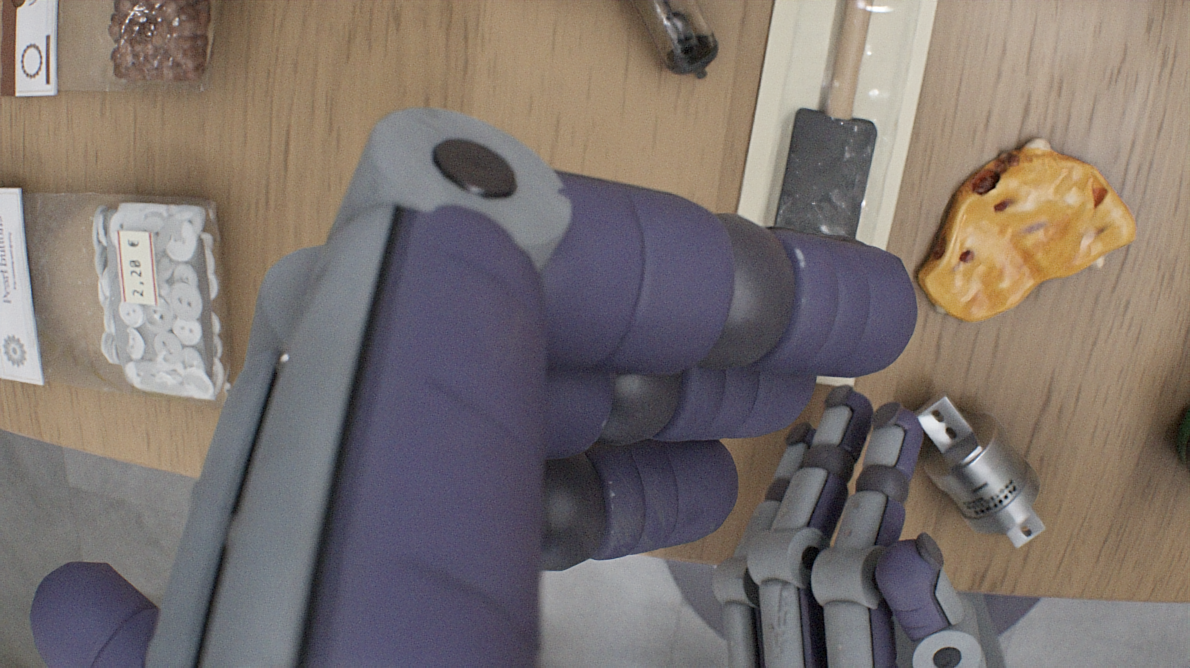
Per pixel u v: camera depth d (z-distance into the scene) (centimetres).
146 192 33.4
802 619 27.9
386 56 31.2
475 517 5.2
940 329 33.0
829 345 10.1
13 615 149.2
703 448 12.5
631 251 8.3
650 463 12.1
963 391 33.7
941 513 35.5
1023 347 33.0
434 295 6.3
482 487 5.3
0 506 140.0
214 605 6.4
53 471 135.8
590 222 8.1
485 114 31.7
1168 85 29.4
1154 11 28.6
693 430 11.4
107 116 32.5
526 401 6.2
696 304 8.7
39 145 33.1
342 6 30.7
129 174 33.2
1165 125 29.9
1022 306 32.5
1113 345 32.7
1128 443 34.0
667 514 12.0
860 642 26.1
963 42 29.7
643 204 8.6
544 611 135.7
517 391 6.2
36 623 10.1
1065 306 32.4
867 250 10.7
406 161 7.3
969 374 33.5
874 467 28.3
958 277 31.4
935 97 30.3
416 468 5.2
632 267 8.3
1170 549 35.4
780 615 28.1
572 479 11.5
